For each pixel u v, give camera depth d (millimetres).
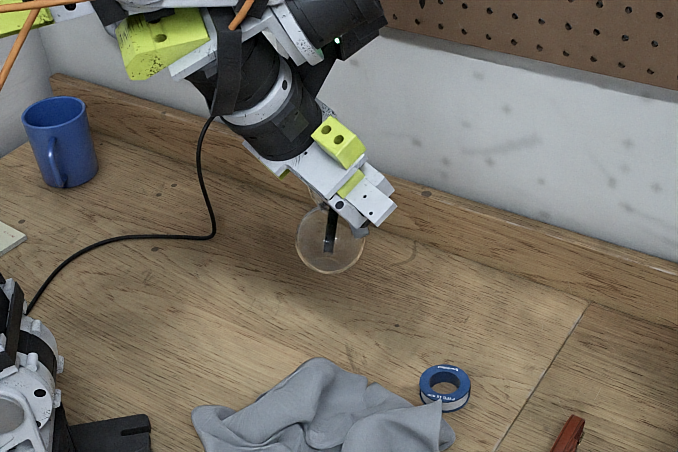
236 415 835
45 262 1099
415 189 1044
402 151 1046
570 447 824
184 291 1041
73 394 929
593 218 949
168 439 875
